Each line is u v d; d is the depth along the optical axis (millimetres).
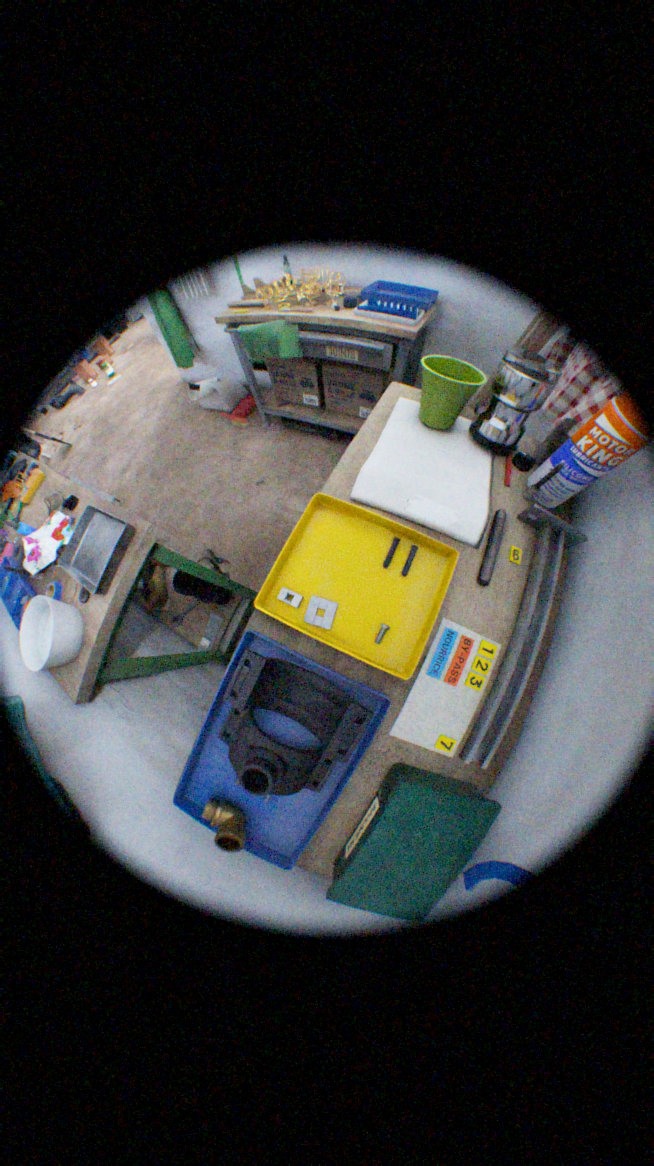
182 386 1714
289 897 211
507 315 578
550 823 164
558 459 274
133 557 379
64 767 216
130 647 716
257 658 263
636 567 201
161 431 1581
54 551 383
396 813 215
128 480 1493
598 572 267
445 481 347
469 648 307
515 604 319
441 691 300
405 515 350
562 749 210
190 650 1040
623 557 226
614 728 160
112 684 481
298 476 1367
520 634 285
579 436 226
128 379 1911
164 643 936
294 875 253
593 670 221
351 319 601
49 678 341
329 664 320
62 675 336
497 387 272
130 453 1564
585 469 239
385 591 332
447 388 289
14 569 315
